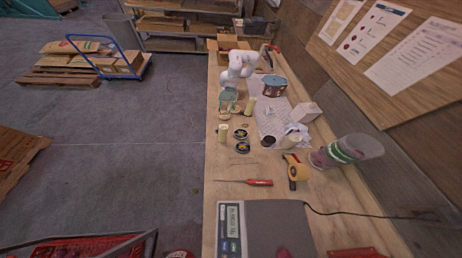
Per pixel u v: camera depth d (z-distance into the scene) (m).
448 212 0.467
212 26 2.807
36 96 2.151
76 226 1.238
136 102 2.231
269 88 1.185
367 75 0.726
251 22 1.769
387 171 0.660
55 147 1.671
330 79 0.978
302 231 0.568
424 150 0.546
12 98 2.091
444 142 0.498
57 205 1.322
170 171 1.597
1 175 1.326
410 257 0.567
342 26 0.864
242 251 0.537
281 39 1.676
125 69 2.291
